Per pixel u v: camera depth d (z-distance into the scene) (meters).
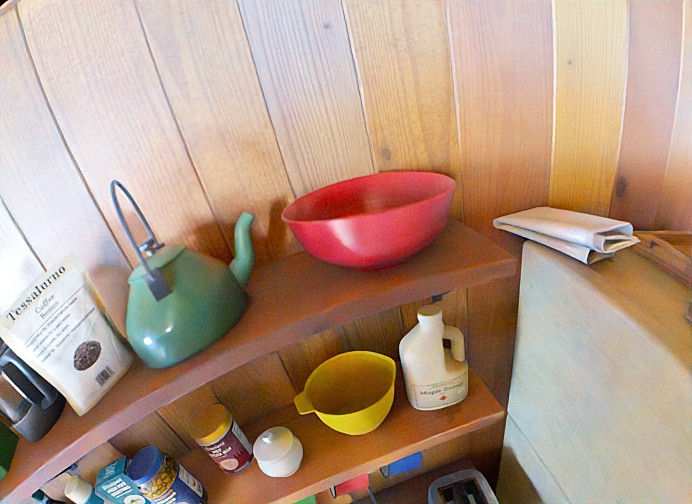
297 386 0.743
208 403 0.677
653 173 0.510
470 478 0.953
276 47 0.206
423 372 0.619
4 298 0.283
